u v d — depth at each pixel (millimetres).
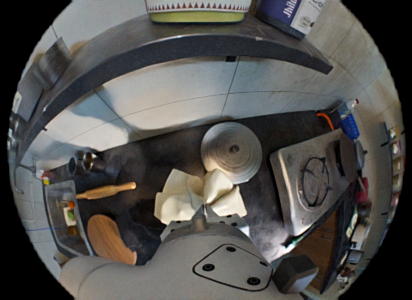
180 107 325
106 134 321
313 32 106
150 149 421
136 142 425
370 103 265
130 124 324
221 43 63
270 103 410
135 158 408
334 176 342
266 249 339
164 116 344
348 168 317
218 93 306
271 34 66
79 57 52
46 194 270
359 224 285
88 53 52
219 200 279
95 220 291
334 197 315
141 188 381
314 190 317
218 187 308
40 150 165
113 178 380
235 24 64
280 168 352
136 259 296
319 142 378
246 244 52
